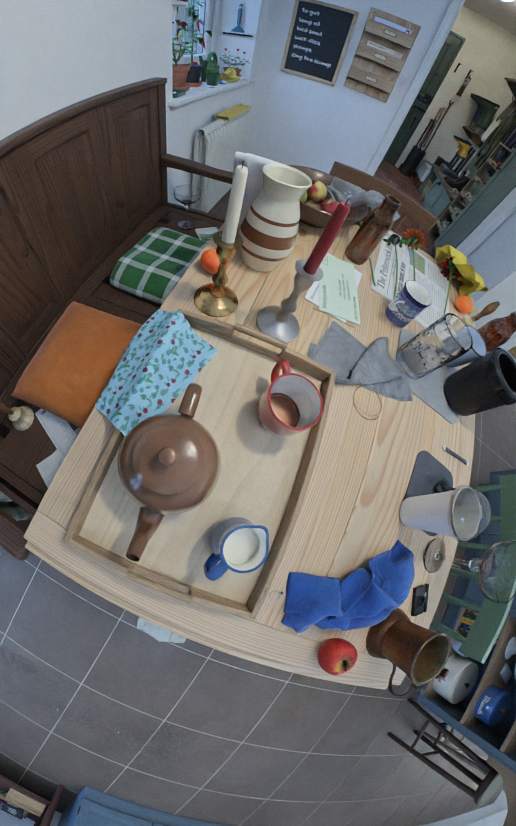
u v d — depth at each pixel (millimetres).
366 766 629
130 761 724
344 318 515
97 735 774
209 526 399
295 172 361
